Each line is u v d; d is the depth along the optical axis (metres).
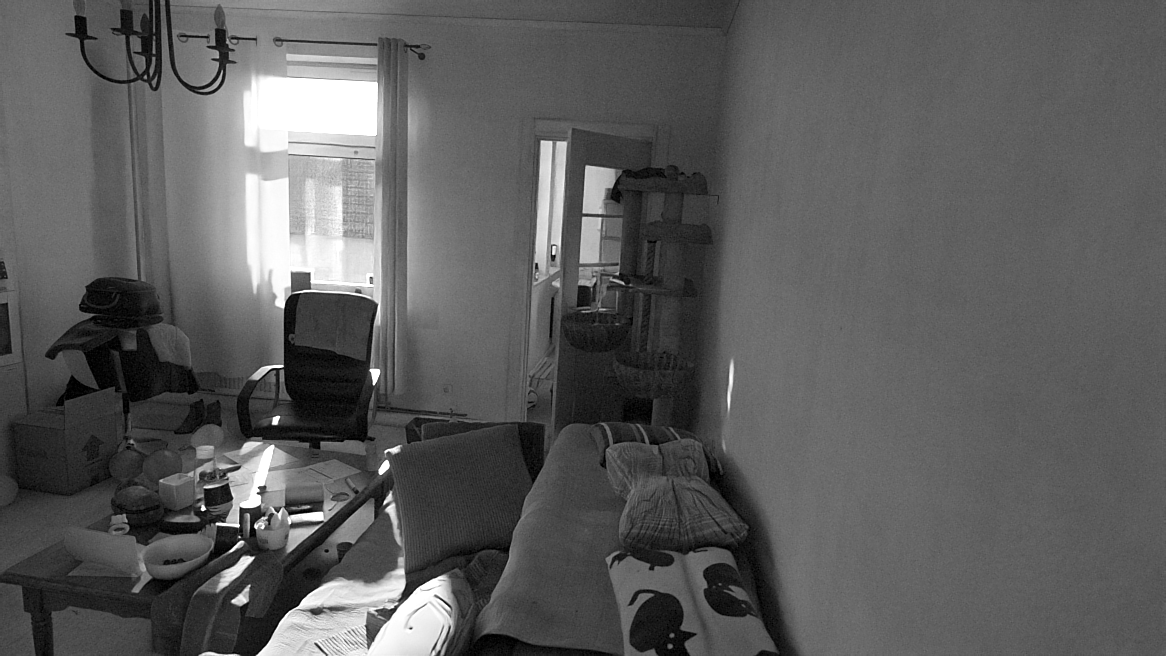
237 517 2.552
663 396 3.243
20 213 4.040
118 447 4.206
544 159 6.744
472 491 2.411
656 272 4.610
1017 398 0.619
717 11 3.948
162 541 2.211
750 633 1.307
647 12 4.061
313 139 4.928
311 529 2.499
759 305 2.118
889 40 1.068
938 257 0.816
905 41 0.995
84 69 4.399
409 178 4.701
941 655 0.724
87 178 4.492
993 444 0.654
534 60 4.476
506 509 2.384
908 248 0.915
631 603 1.429
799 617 1.321
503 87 4.528
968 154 0.759
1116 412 0.489
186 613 1.980
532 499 2.090
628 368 3.181
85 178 4.476
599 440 2.426
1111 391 0.496
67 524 3.316
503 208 4.667
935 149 0.852
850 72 1.283
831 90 1.420
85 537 2.154
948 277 0.784
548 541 1.783
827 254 1.340
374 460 3.051
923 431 0.817
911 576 0.817
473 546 2.340
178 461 3.813
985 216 0.708
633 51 4.400
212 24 4.665
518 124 4.541
